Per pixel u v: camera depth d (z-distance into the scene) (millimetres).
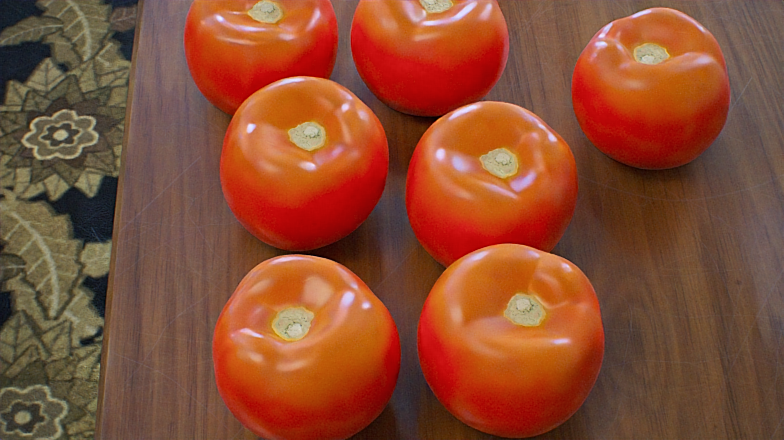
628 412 573
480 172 585
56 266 1599
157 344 595
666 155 630
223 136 674
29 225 1640
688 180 656
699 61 621
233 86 643
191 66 658
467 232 575
